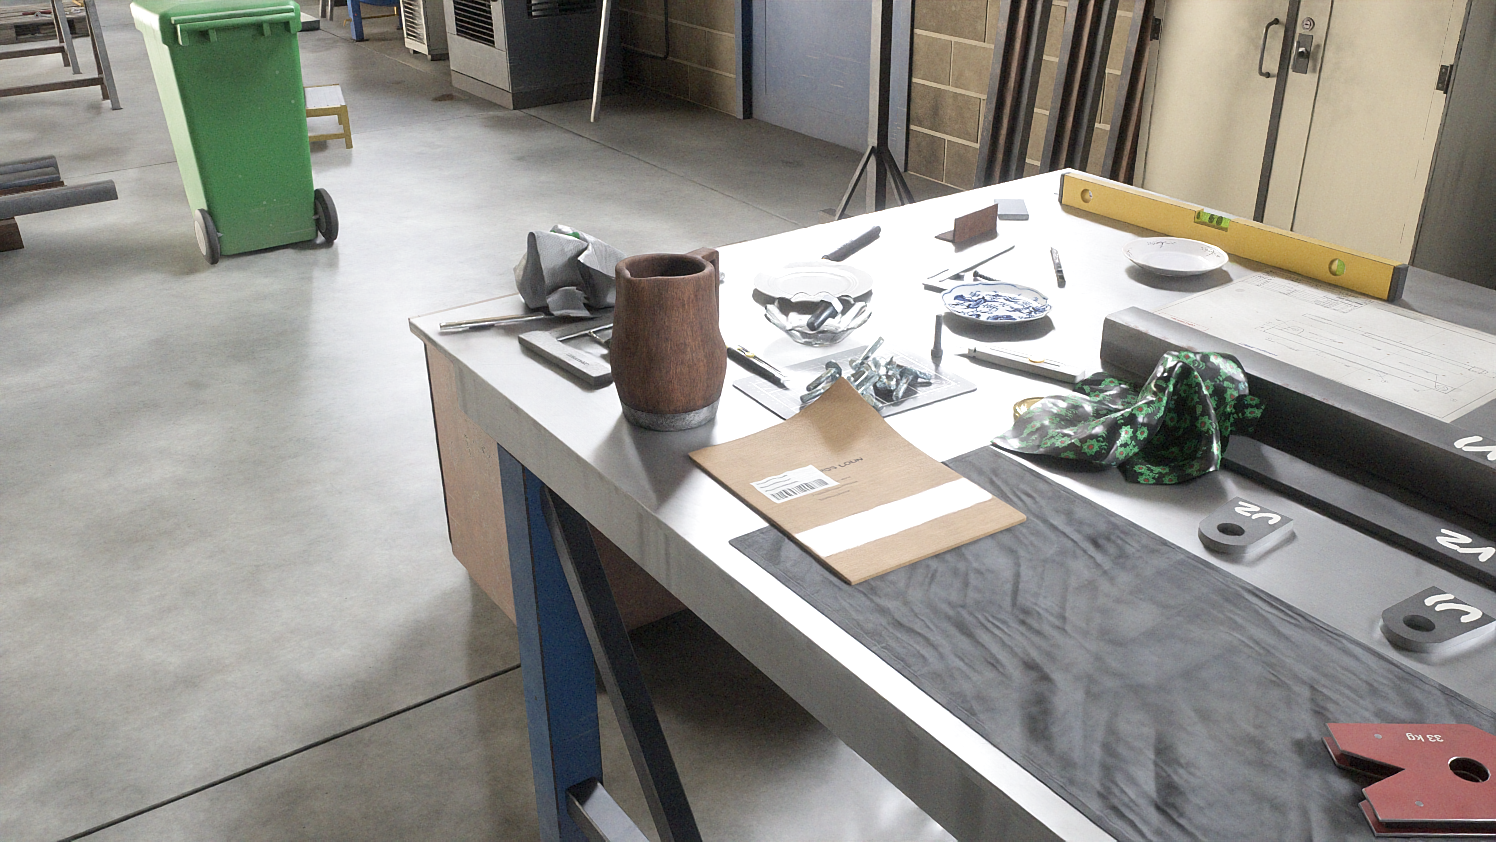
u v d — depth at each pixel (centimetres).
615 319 140.6
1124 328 154.3
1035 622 109.7
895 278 186.3
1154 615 110.4
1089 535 122.2
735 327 170.1
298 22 448.6
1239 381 139.8
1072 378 152.8
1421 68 312.1
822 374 152.5
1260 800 90.2
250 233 467.5
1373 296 178.0
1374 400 134.2
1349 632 108.0
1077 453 133.4
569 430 143.5
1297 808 89.4
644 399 140.7
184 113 441.0
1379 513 123.5
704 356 139.6
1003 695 101.0
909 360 159.3
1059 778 92.5
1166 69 372.8
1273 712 98.7
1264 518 122.9
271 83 451.7
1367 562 117.6
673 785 163.3
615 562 241.1
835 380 149.9
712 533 123.5
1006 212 211.5
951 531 122.4
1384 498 126.0
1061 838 87.4
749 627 124.9
